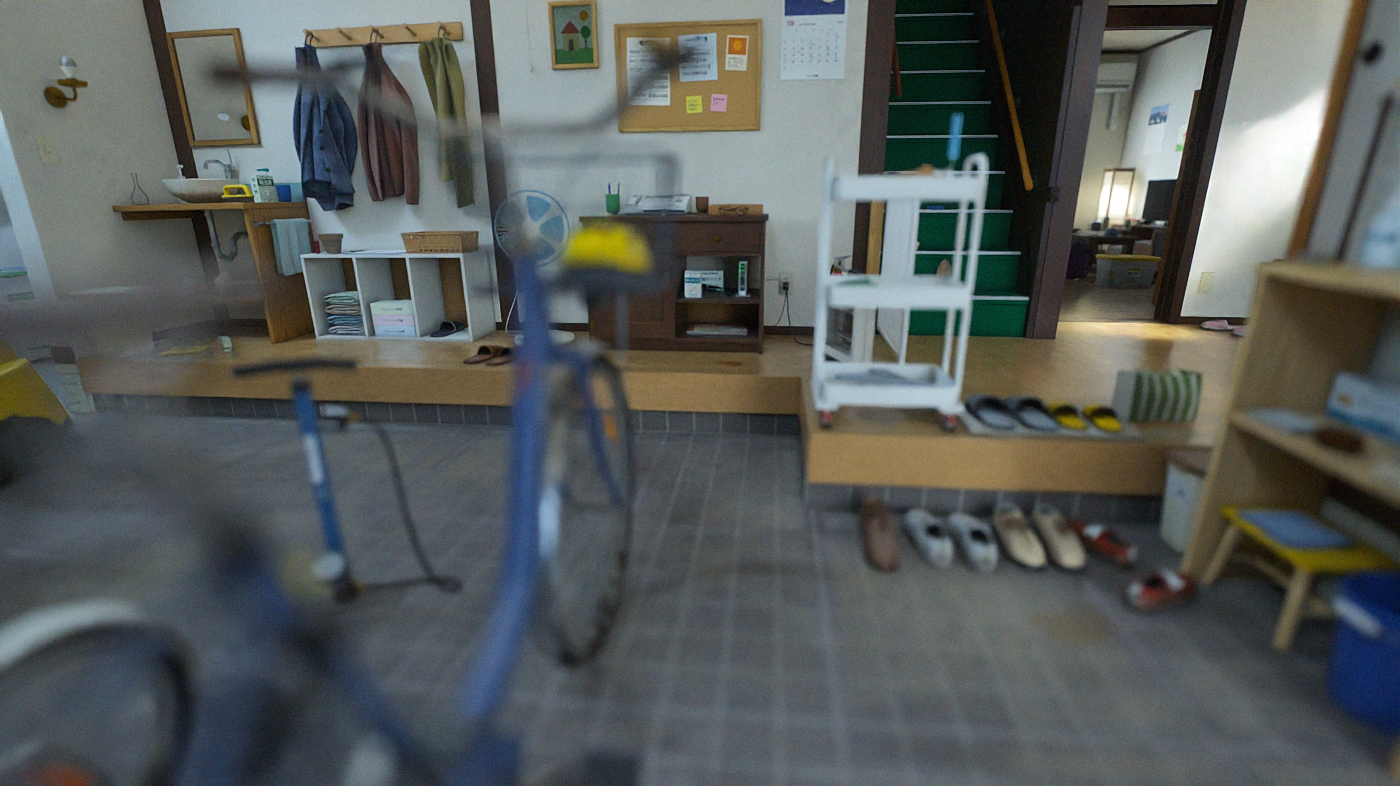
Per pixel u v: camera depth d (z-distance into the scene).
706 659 1.343
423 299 3.198
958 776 1.060
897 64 3.048
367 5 2.992
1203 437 1.838
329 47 3.070
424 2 2.961
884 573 1.647
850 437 1.880
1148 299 4.372
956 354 2.839
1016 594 1.553
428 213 3.276
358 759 0.488
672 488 2.142
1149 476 1.818
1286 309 1.379
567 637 1.136
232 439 2.600
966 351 2.893
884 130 2.920
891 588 1.583
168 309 0.271
